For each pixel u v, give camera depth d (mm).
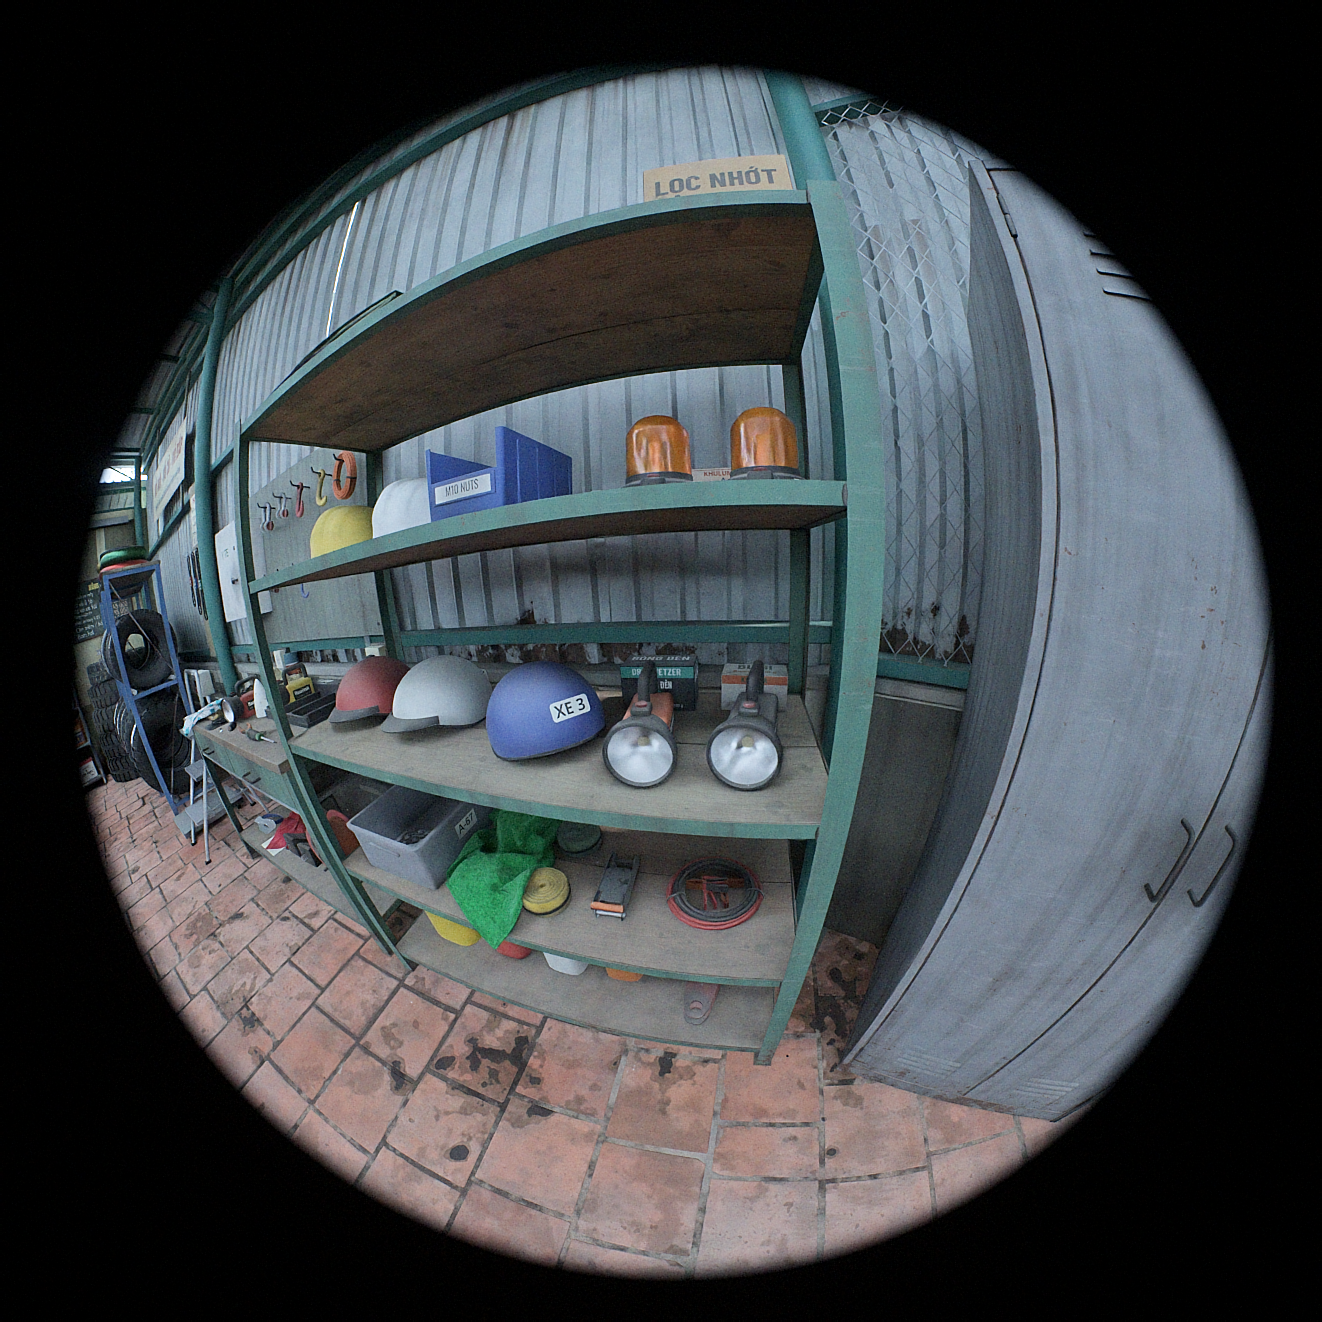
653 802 521
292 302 842
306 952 852
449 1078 610
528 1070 686
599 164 605
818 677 925
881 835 952
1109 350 157
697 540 958
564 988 875
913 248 478
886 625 917
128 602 1628
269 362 959
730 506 372
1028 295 188
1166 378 122
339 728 758
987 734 460
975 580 747
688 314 496
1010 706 362
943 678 771
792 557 799
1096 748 279
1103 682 265
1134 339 130
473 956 943
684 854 931
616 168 597
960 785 587
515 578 1077
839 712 398
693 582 1010
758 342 584
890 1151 396
